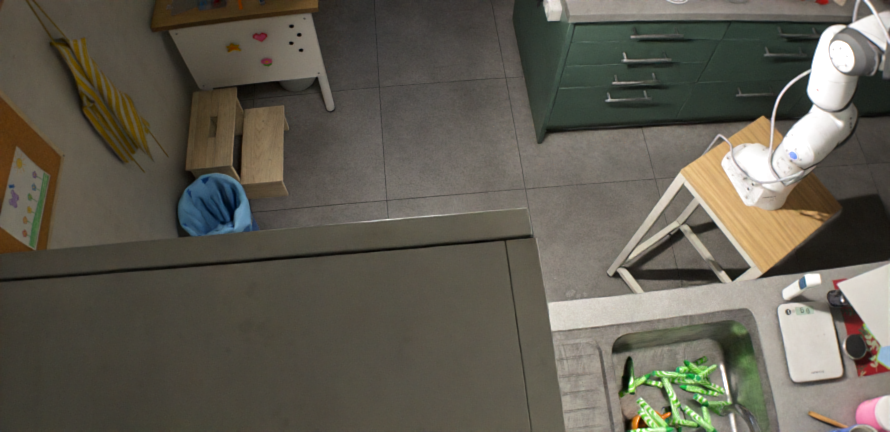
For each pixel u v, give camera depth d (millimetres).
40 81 1469
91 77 1594
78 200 1648
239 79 2603
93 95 1649
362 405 314
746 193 1734
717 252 2669
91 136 1747
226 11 2219
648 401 1700
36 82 1449
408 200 2756
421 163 2828
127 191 1984
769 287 1655
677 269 2640
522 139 2882
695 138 2898
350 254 346
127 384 315
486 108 2947
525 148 2863
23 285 336
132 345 324
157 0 2249
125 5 2011
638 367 1738
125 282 338
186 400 313
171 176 2403
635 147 2873
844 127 1397
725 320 1617
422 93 2977
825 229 2717
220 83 2610
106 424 307
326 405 314
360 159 2835
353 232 354
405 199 2758
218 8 2225
